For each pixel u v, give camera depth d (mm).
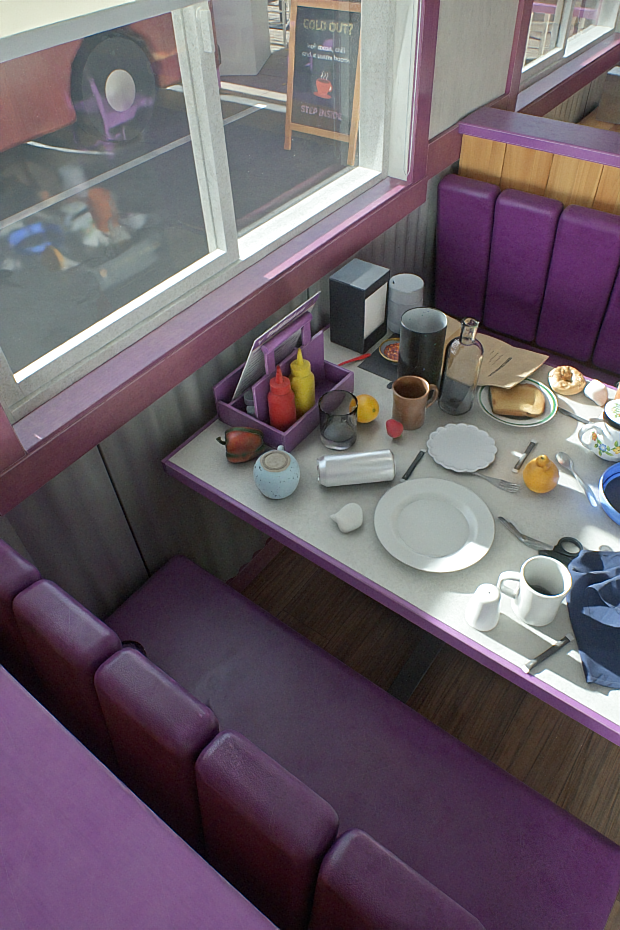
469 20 1690
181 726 780
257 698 1306
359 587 1174
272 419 1363
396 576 1157
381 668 1816
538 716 1699
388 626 1907
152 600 1479
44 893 558
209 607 1460
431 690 1764
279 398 1317
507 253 1890
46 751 647
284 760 1218
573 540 1183
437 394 1414
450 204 1889
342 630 1905
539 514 1240
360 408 1395
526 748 1643
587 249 1720
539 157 1797
